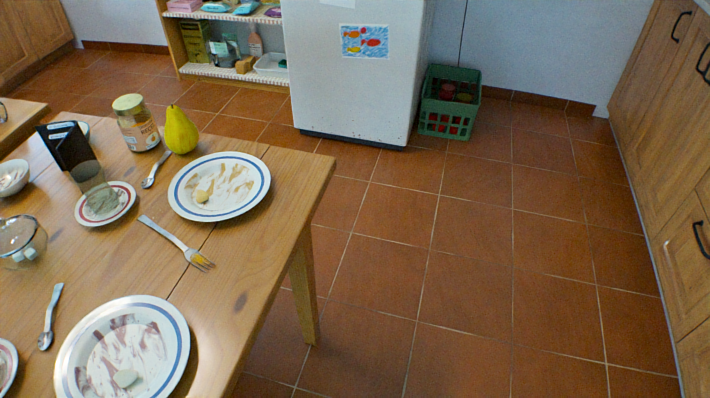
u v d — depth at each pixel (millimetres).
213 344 533
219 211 682
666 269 1330
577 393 1184
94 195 713
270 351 1287
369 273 1499
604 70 2064
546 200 1774
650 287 1448
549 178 1877
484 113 2257
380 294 1437
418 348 1297
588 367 1241
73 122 708
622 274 1493
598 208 1741
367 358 1273
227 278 606
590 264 1528
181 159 804
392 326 1351
